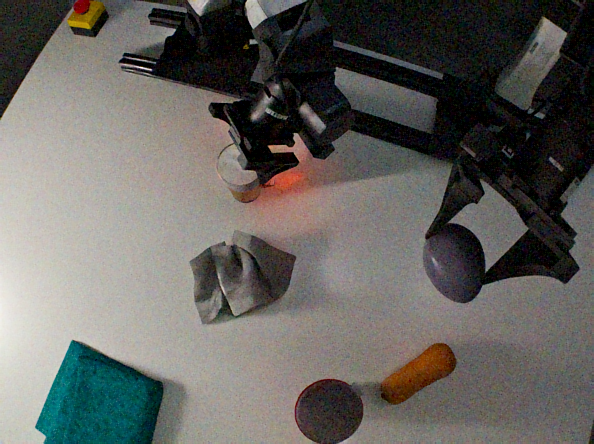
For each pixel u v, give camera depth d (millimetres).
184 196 771
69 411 621
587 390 668
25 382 653
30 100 833
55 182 774
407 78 826
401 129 790
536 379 678
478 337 704
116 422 615
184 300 714
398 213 770
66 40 885
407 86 846
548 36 493
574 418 651
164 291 717
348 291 726
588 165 279
